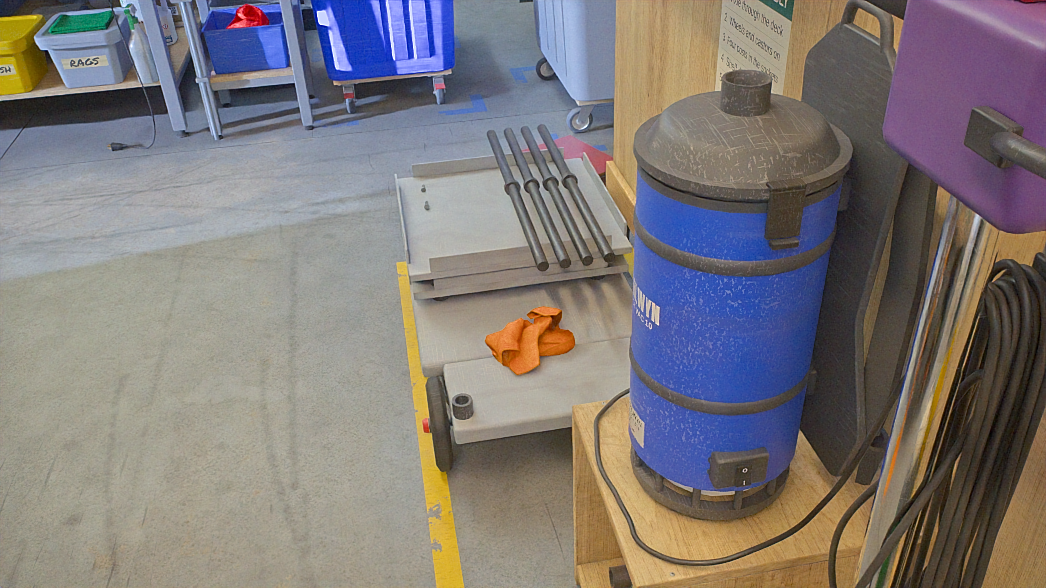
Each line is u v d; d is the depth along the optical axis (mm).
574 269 2109
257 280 2566
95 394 2154
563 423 1781
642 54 2131
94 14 3420
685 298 1009
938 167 560
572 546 1704
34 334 2380
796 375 1079
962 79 526
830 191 947
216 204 2986
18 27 3366
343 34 3416
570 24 3086
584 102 3254
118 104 3826
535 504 1798
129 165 3283
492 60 4115
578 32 3083
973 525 738
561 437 1960
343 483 1869
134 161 3312
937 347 633
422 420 1857
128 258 2704
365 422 2028
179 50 3709
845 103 1010
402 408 2064
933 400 656
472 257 2028
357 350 2262
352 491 1848
